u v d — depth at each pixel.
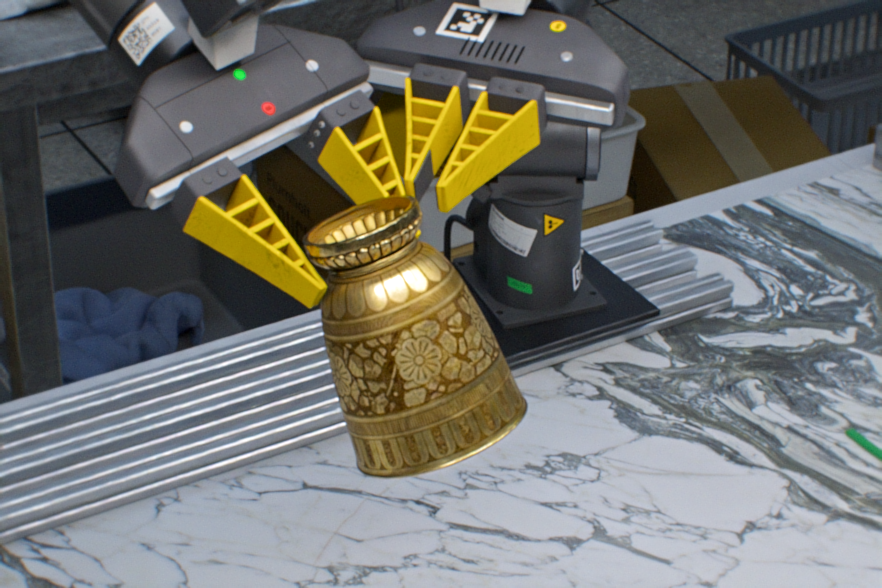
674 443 1.597
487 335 1.108
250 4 1.065
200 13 1.083
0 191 2.181
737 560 1.492
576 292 1.694
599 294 1.697
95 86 2.133
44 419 1.584
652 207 3.026
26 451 1.552
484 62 1.186
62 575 1.477
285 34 1.148
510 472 1.569
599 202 2.774
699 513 1.532
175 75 1.113
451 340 1.088
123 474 1.531
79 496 1.515
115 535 1.511
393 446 1.096
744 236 1.827
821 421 1.620
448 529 1.517
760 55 3.420
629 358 1.684
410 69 1.202
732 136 3.054
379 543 1.505
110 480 1.526
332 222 1.123
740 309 1.739
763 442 1.599
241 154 1.117
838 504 1.541
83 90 2.129
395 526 1.520
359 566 1.485
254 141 1.123
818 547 1.503
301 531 1.515
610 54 1.183
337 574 1.479
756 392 1.649
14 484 1.542
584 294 1.697
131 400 1.613
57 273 2.957
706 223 1.844
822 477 1.566
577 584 1.471
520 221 1.644
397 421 1.090
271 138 1.127
